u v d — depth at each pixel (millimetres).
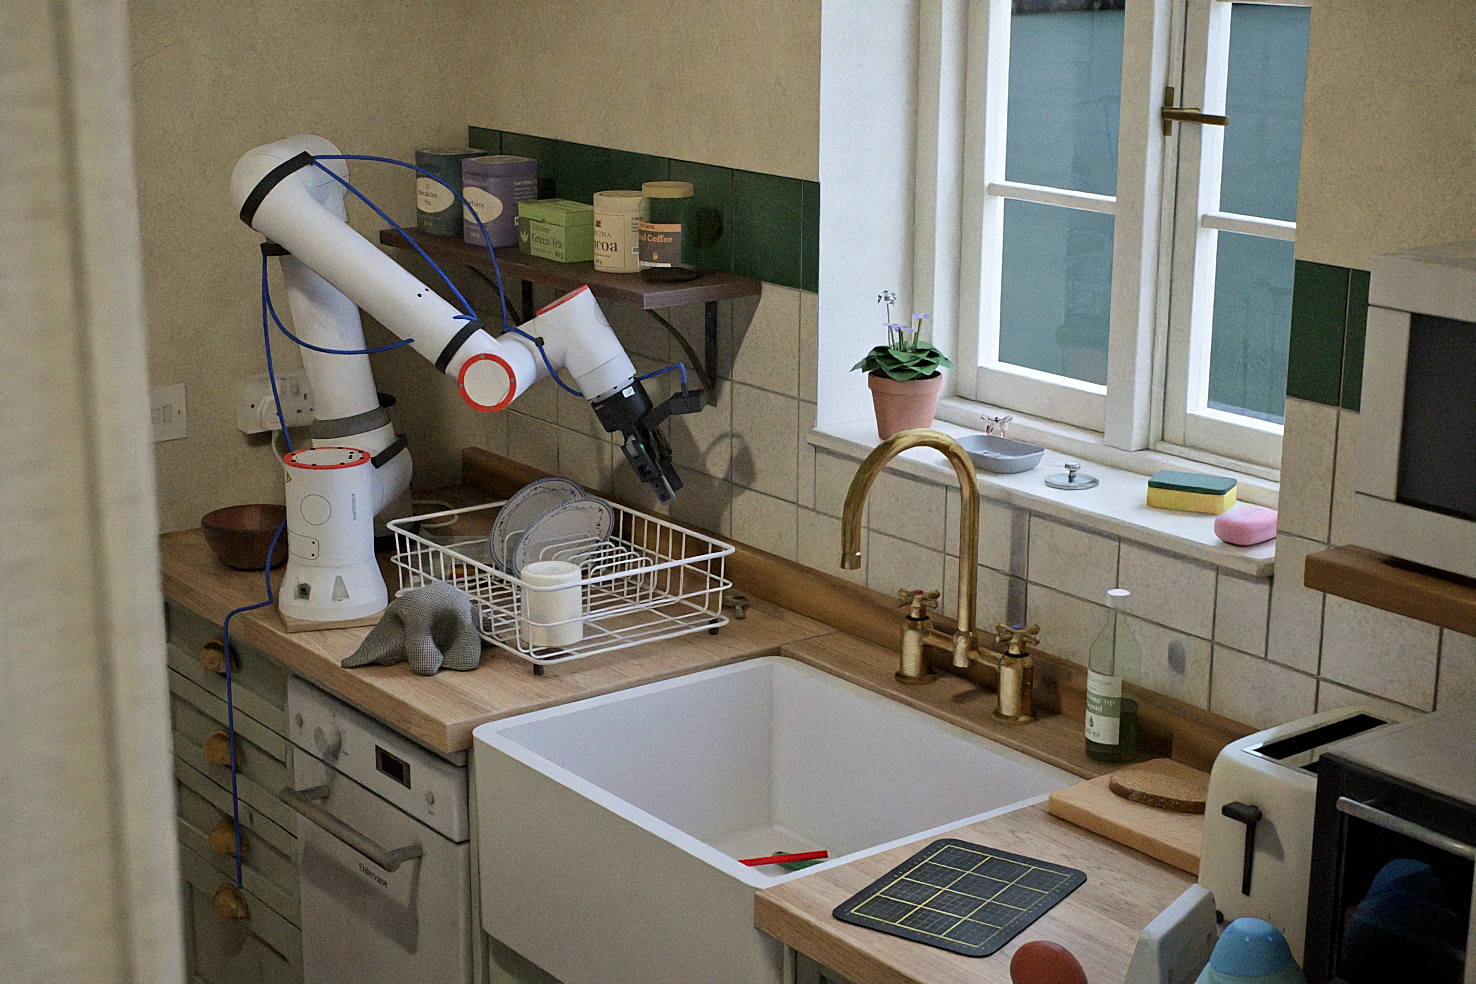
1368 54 2400
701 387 3418
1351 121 2430
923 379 3096
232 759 3291
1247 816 2150
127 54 3449
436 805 2939
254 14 3556
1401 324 1952
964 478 2844
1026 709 2845
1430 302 1926
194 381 3626
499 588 3374
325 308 3246
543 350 3168
